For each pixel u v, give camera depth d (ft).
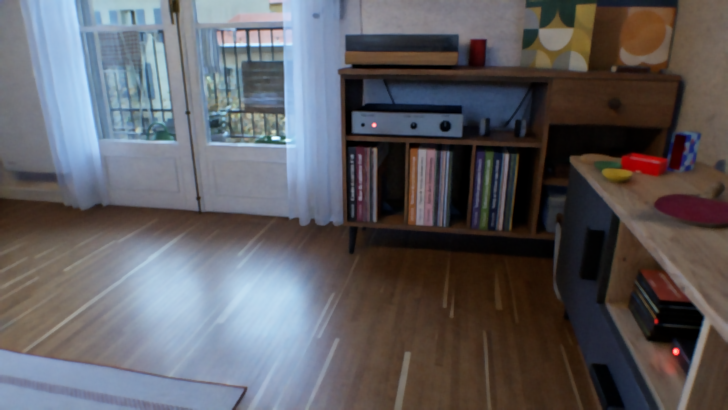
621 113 5.343
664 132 5.378
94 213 8.362
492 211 6.127
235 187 8.125
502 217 6.133
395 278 6.048
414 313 5.265
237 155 7.920
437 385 4.149
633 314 3.323
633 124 5.356
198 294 5.661
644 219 2.972
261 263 6.462
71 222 7.938
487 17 6.542
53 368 4.307
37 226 7.761
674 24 5.528
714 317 1.932
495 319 5.139
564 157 6.768
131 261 6.512
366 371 4.333
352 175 6.328
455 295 5.635
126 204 8.676
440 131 5.914
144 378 4.204
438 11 6.637
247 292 5.711
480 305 5.417
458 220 6.554
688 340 2.867
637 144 6.117
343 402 3.954
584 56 5.452
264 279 6.026
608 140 6.576
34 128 8.167
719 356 2.138
